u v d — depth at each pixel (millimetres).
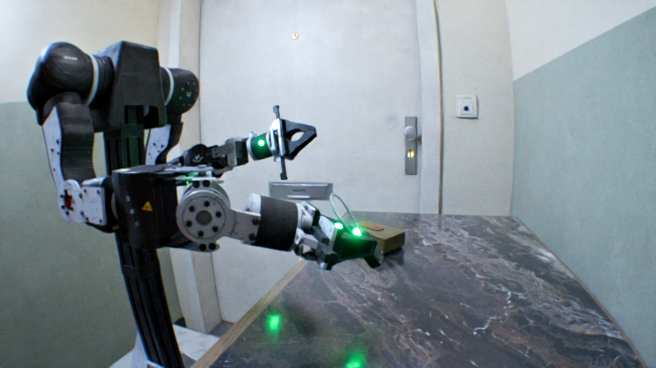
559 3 506
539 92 732
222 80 1448
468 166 1070
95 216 320
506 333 323
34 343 730
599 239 435
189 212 283
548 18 588
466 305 401
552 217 668
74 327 935
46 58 319
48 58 321
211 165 717
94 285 1066
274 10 1311
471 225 776
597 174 452
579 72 488
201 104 1504
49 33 766
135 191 305
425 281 487
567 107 568
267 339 350
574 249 535
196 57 1438
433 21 991
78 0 850
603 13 340
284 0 1289
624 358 208
